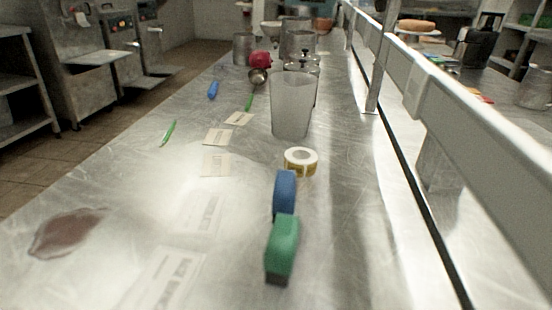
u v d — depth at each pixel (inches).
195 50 223.72
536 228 8.95
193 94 39.86
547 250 8.47
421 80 18.76
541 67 41.68
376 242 18.49
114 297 14.59
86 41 98.74
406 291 15.61
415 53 23.11
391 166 26.35
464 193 23.36
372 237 18.84
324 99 40.60
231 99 38.91
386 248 18.10
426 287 15.87
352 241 18.47
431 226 20.76
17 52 89.69
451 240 18.92
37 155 89.40
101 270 15.87
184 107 35.82
